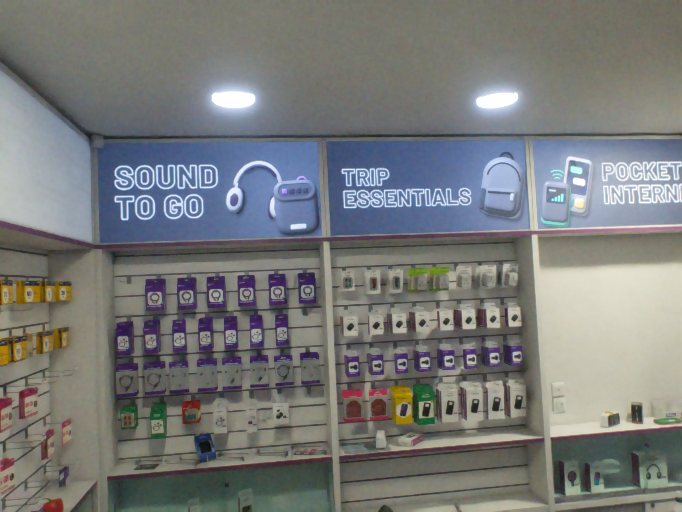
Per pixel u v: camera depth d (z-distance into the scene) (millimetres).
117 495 2966
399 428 3233
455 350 3308
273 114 2644
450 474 3259
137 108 2472
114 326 3039
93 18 1650
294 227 3003
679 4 1725
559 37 1927
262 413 3130
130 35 1769
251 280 3022
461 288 3242
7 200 1890
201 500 3056
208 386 2975
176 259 3115
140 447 3029
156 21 1685
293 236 3000
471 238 3267
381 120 2821
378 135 3106
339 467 2952
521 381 3221
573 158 3257
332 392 2971
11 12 1595
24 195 2029
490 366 3179
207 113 2585
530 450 3294
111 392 2931
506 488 3301
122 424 2910
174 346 2957
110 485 2842
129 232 2882
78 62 1957
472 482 3274
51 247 2630
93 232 2831
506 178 3191
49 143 2293
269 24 1737
